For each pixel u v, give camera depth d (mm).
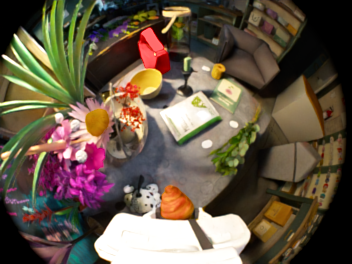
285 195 469
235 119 514
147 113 572
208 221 106
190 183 461
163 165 496
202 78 599
